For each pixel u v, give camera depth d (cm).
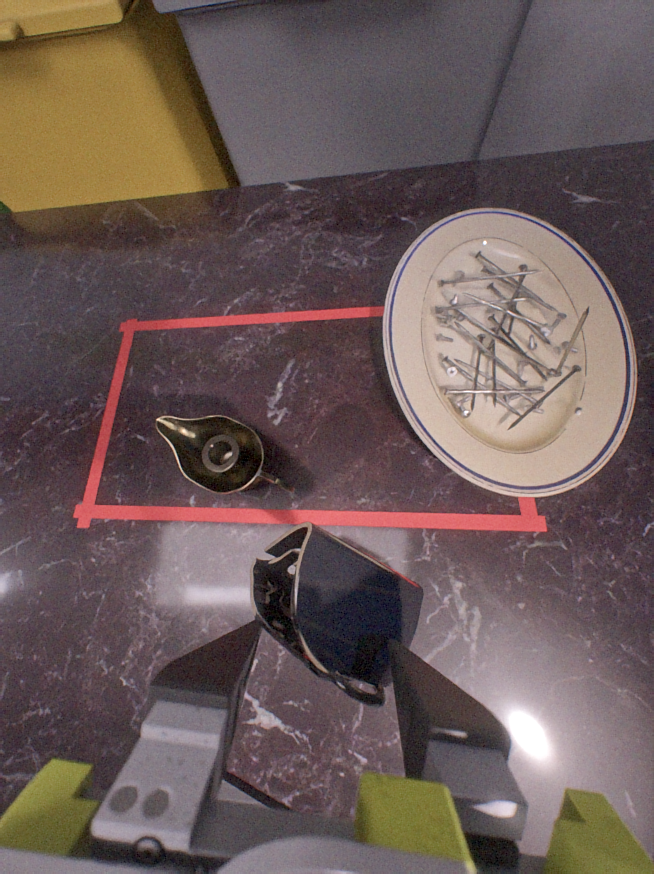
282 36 42.4
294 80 46.5
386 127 51.6
